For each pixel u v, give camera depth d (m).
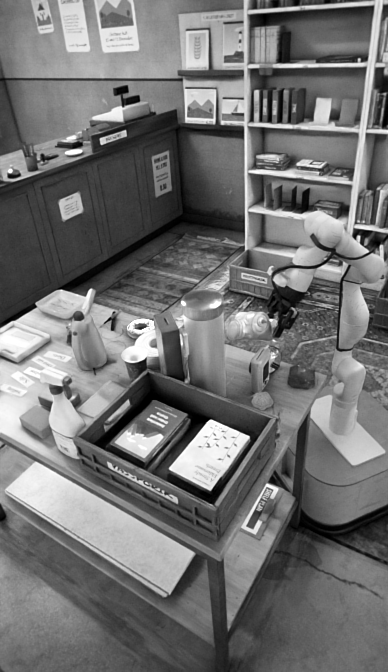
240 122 3.757
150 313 3.220
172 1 3.614
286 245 3.786
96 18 4.037
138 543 1.544
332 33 2.865
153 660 1.481
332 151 3.219
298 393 1.365
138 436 1.161
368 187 3.212
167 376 1.279
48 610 1.627
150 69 4.006
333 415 1.775
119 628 1.565
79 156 3.300
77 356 1.447
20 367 1.551
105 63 4.215
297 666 1.444
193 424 1.271
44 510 1.671
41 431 1.257
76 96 4.580
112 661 1.486
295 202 3.456
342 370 1.649
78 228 3.443
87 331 1.454
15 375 1.516
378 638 1.494
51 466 1.326
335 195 3.363
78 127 4.766
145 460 1.097
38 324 1.769
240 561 1.528
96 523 1.615
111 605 1.628
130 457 1.121
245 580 1.476
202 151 4.137
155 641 1.526
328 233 1.164
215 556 0.987
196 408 1.268
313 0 2.639
